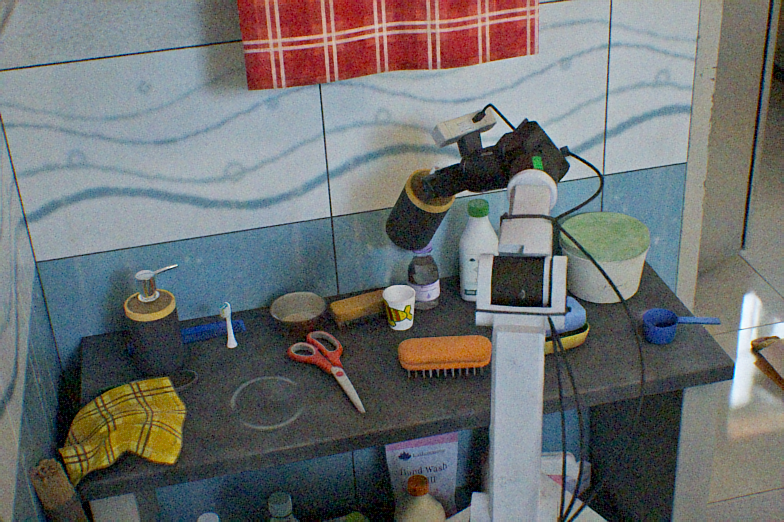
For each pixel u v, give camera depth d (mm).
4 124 1575
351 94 1671
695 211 1918
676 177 1872
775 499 2436
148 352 1632
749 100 3030
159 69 1588
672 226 1917
